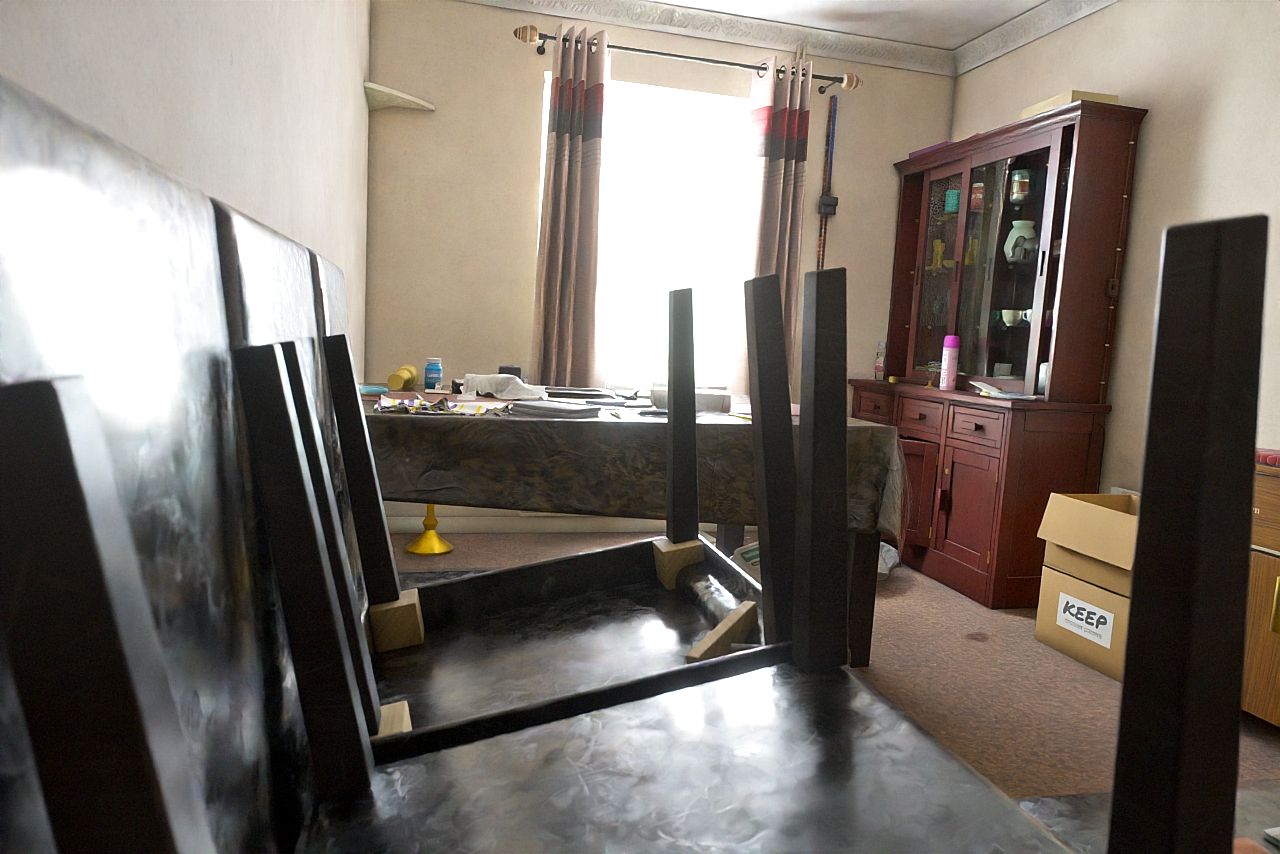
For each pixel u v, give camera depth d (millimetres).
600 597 1218
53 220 341
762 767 638
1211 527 377
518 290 3783
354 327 3158
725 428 2258
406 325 3681
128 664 270
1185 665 384
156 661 292
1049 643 2783
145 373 427
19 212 314
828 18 3763
